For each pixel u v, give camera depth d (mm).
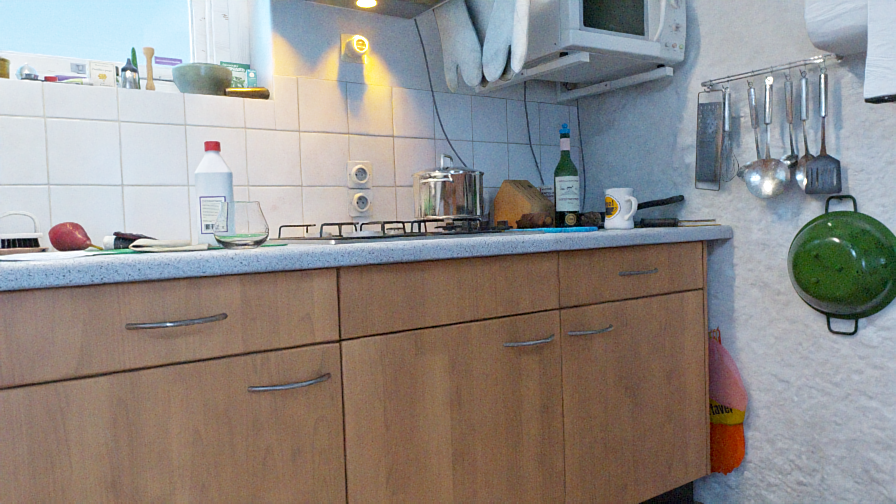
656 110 2196
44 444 1001
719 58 1997
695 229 1885
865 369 1711
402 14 1996
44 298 998
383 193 1999
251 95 1771
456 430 1447
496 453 1514
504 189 2123
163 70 1830
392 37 2021
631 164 2292
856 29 1531
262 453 1196
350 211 1928
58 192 1509
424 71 2089
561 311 1630
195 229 1684
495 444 1512
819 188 1729
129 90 1591
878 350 1685
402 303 1363
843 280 1647
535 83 2362
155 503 1093
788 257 1804
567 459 1647
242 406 1174
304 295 1239
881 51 1453
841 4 1530
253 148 1768
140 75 1797
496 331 1509
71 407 1021
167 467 1103
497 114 2252
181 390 1114
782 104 1853
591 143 2435
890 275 1619
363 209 1942
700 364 1964
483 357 1488
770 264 1907
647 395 1823
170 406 1104
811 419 1829
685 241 1947
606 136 2381
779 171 1803
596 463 1708
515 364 1544
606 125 2374
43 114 1491
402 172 2037
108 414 1050
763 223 1918
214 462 1147
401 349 1363
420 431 1393
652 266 1829
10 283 944
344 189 1924
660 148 2194
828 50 1649
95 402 1040
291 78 1826
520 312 1551
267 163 1790
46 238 1497
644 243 1755
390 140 2011
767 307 1917
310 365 1248
